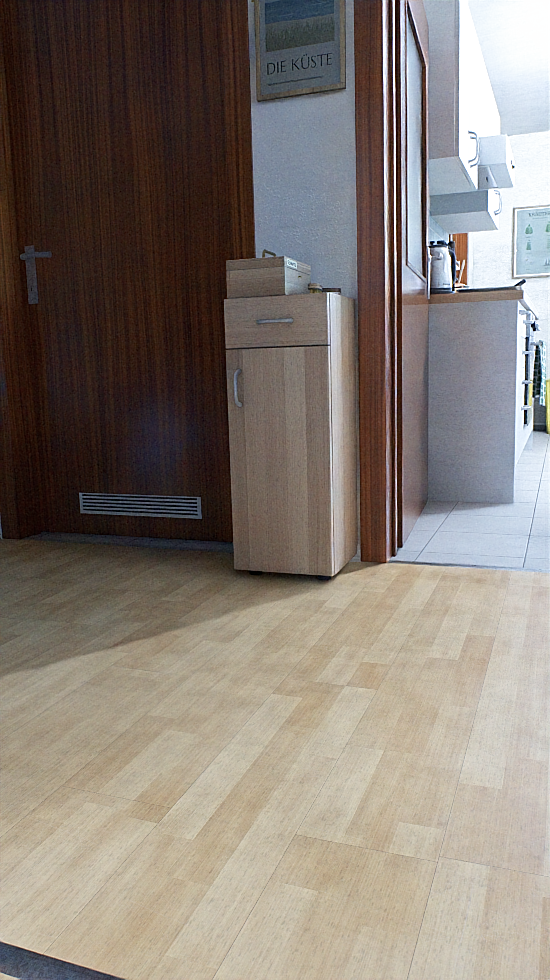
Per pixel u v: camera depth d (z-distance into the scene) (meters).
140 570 2.440
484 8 3.992
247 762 1.239
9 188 2.799
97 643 1.800
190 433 2.736
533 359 4.401
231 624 1.905
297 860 0.988
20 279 2.876
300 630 1.846
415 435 2.904
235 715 1.407
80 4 2.608
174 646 1.766
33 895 0.935
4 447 2.893
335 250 2.336
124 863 0.992
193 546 2.744
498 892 0.915
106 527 2.931
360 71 2.210
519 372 3.473
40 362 2.912
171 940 0.854
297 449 2.179
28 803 1.137
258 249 2.422
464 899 0.905
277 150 2.347
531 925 0.858
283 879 0.952
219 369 2.655
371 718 1.378
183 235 2.618
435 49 3.161
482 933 0.849
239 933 0.862
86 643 1.802
